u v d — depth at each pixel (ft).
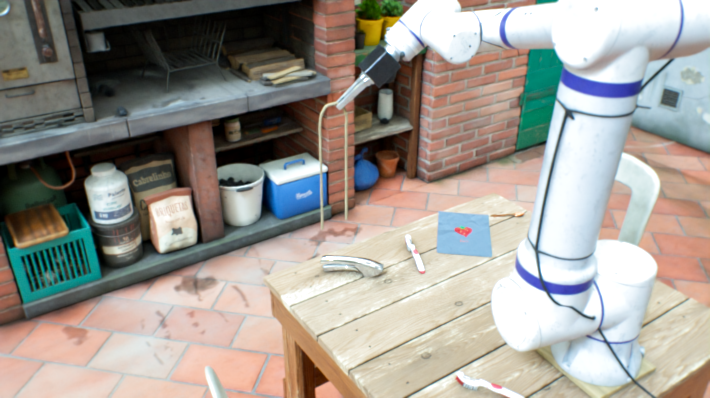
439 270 5.927
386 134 12.498
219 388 4.643
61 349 8.758
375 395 4.539
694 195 12.735
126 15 8.645
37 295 9.307
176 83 10.303
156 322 9.264
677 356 4.891
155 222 10.076
